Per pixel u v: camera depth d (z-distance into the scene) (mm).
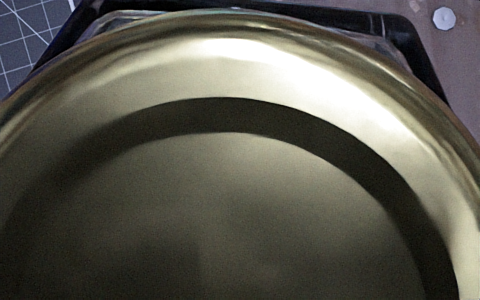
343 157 115
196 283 118
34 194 116
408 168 115
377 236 117
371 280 118
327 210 116
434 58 436
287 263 117
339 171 116
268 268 118
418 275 117
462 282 117
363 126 114
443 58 436
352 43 115
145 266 118
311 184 116
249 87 114
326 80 113
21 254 118
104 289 118
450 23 435
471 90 437
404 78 115
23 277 118
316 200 116
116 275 118
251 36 113
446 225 116
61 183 116
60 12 418
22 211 117
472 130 437
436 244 116
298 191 116
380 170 115
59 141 115
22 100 115
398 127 114
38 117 115
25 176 116
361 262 117
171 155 116
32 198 116
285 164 116
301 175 116
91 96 114
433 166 115
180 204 117
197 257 118
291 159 116
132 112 114
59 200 117
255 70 113
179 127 115
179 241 117
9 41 416
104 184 116
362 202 116
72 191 117
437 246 116
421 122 114
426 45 435
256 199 116
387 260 117
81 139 115
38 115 115
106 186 117
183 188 116
